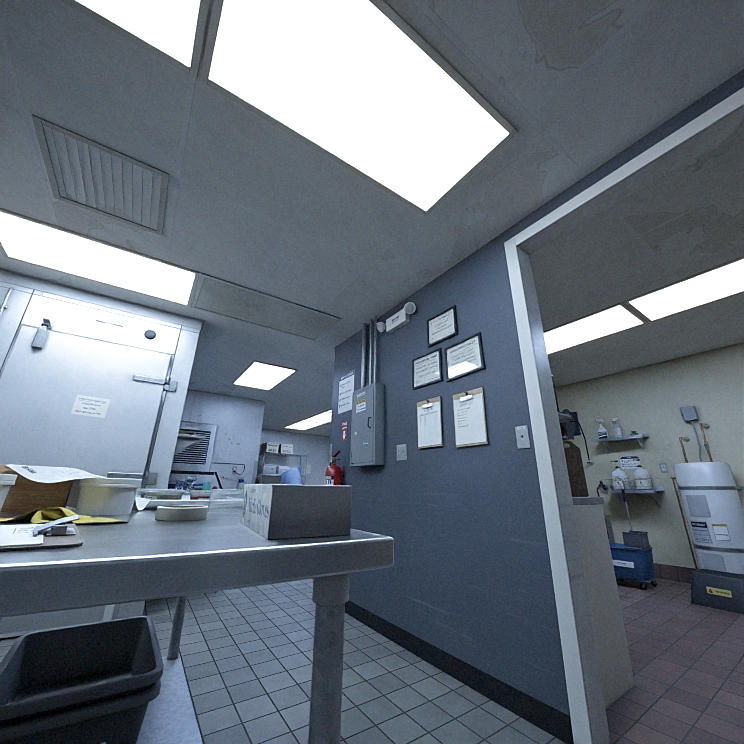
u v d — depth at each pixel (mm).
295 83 1277
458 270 2300
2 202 1835
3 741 701
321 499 480
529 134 1461
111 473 2439
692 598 2798
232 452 5563
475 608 1674
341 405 3329
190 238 2116
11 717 705
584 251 2180
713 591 2696
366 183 1719
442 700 1504
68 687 1042
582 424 4640
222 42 1153
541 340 1775
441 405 2173
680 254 2182
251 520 529
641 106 1335
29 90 1298
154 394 2747
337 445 3236
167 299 2799
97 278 2516
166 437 2751
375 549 453
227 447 5540
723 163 1558
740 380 3414
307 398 5908
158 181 1714
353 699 1505
